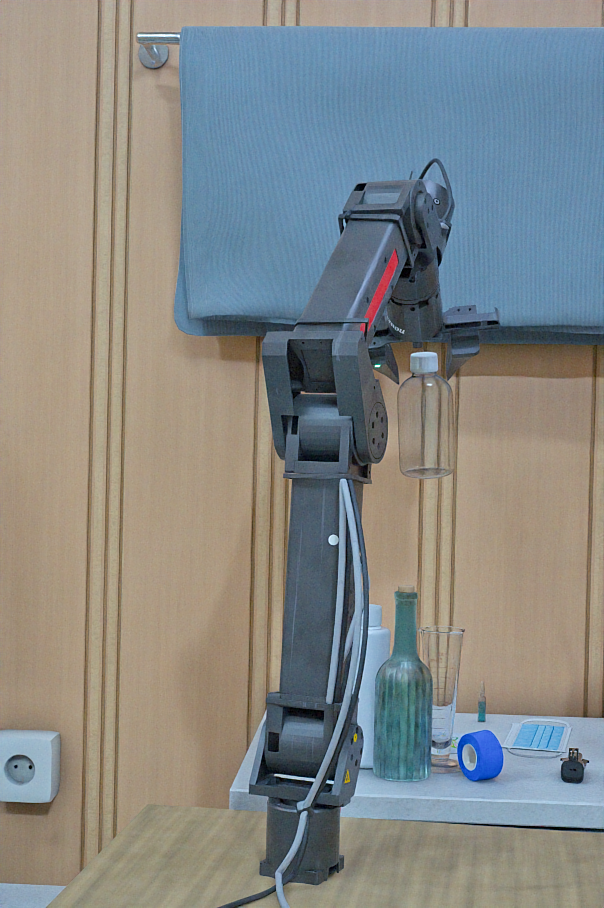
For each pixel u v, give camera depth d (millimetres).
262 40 1680
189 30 1695
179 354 1791
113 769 1805
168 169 1788
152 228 1791
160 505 1795
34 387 1803
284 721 1141
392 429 1775
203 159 1668
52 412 1802
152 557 1797
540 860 1182
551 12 1755
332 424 1143
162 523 1795
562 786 1394
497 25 1760
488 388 1767
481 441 1768
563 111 1647
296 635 1144
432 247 1307
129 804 1803
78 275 1798
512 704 1771
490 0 1760
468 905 1065
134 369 1795
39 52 1797
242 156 1655
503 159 1651
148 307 1792
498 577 1770
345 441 1138
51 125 1797
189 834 1233
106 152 1793
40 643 1808
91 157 1794
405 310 1375
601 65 1645
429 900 1074
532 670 1769
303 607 1144
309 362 1148
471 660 1773
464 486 1771
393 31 1680
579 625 1764
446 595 1774
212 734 1795
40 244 1800
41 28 1796
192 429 1791
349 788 1127
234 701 1793
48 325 1801
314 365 1148
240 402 1787
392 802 1344
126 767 1803
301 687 1138
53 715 1808
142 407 1795
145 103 1789
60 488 1803
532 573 1767
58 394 1801
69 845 1809
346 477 1125
